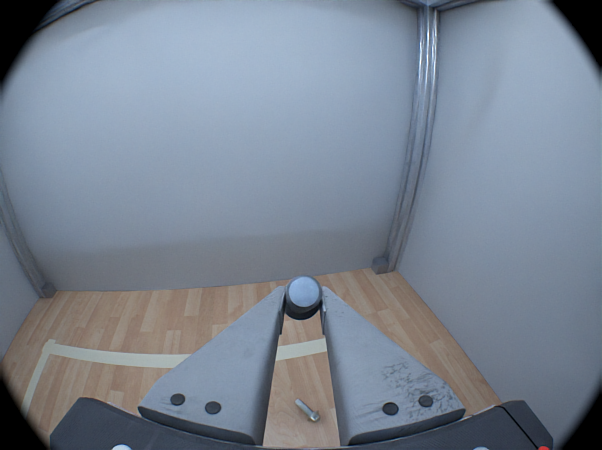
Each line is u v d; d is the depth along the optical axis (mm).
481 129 311
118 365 300
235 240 502
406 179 519
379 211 564
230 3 256
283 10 286
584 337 123
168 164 382
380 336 81
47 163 271
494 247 319
